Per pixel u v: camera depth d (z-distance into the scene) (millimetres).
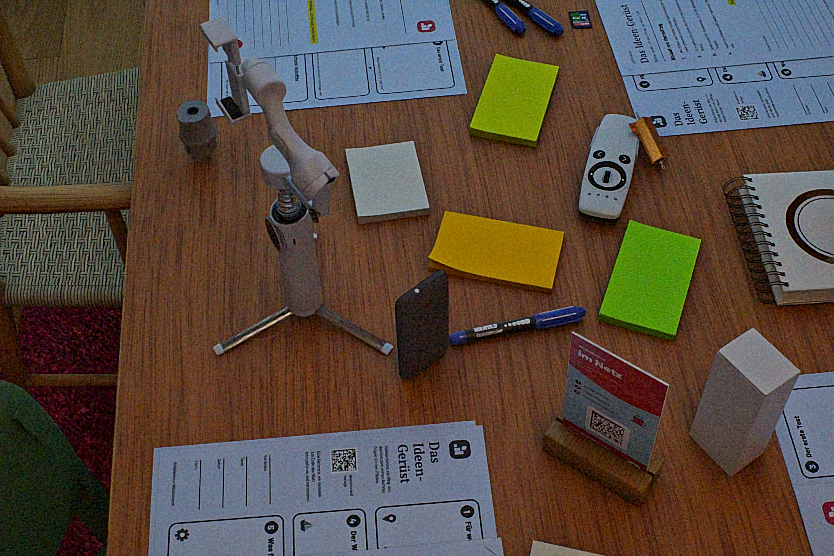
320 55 1365
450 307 1132
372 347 1105
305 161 865
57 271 1542
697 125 1280
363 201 1205
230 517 996
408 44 1374
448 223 1189
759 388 907
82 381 1673
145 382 1085
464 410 1059
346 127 1291
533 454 1029
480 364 1090
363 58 1360
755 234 1142
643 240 1166
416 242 1185
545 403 1062
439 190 1229
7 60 1705
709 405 982
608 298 1120
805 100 1302
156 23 1411
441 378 1081
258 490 1011
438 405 1063
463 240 1175
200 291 1151
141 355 1104
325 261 1172
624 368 880
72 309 2059
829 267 1121
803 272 1116
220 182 1243
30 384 1677
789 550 966
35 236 1579
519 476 1016
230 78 896
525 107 1289
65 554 1767
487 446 1035
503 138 1268
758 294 1113
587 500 1000
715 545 971
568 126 1284
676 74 1333
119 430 1053
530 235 1177
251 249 1184
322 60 1360
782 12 1397
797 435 1034
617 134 1239
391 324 1121
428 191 1228
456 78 1335
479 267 1152
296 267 1049
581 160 1252
